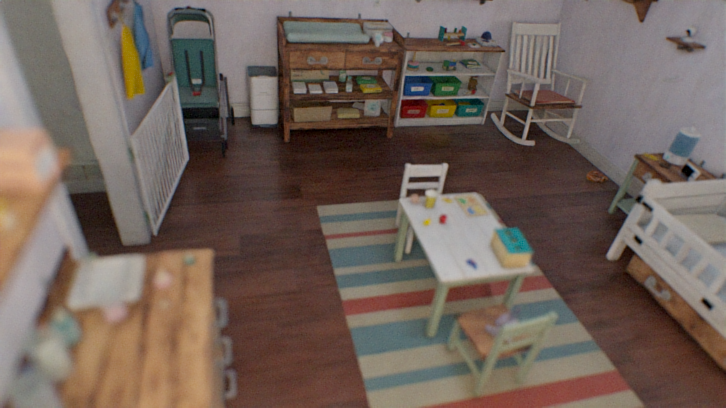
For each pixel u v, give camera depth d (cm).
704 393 241.8
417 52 455.4
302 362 234.9
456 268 231.6
